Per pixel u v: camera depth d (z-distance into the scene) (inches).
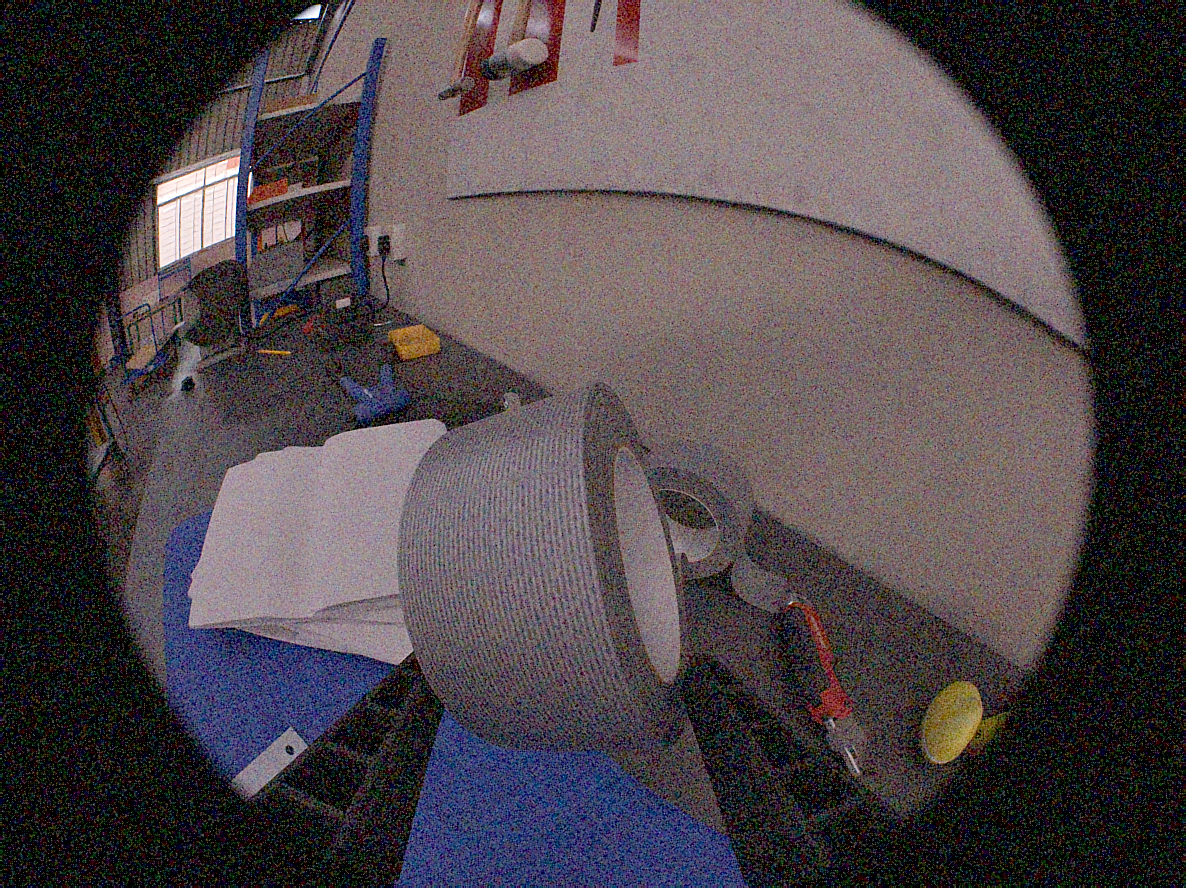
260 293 35.80
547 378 23.21
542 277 20.85
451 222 26.20
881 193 7.98
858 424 11.57
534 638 2.38
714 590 11.40
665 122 12.13
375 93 33.15
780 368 13.22
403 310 37.93
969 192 5.56
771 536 13.42
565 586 2.39
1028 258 4.74
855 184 8.48
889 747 5.75
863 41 5.18
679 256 14.68
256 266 36.66
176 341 120.99
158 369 114.42
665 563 5.12
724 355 14.75
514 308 23.53
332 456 12.98
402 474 12.56
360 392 18.99
